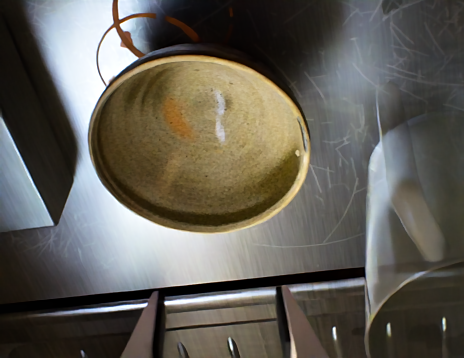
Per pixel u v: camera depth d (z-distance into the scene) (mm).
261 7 429
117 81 382
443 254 546
